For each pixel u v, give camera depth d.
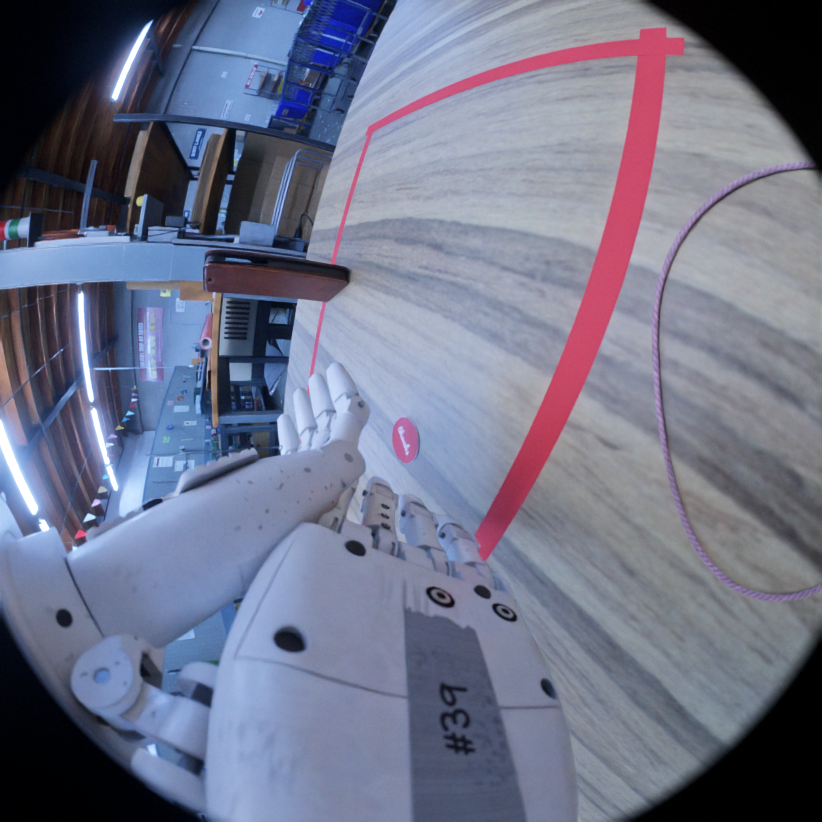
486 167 0.150
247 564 0.059
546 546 0.133
